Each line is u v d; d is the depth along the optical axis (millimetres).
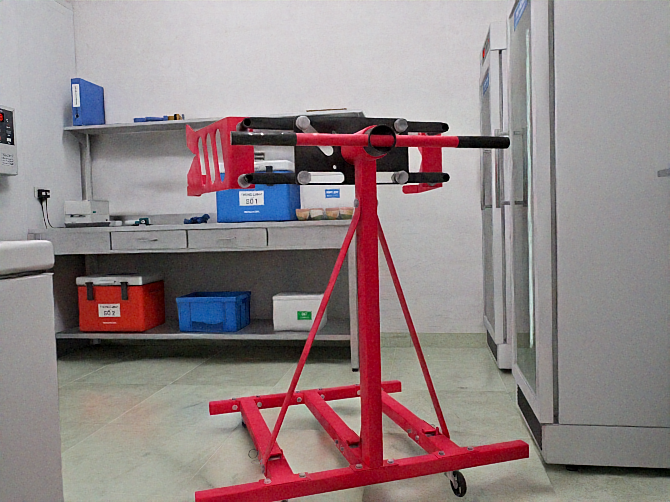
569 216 1842
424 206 3778
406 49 3748
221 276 4034
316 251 3913
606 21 1796
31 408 1157
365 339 1667
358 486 1662
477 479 1869
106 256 4173
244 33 3923
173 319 4044
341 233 3221
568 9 1813
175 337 3492
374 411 1675
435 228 3773
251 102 3938
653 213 1800
